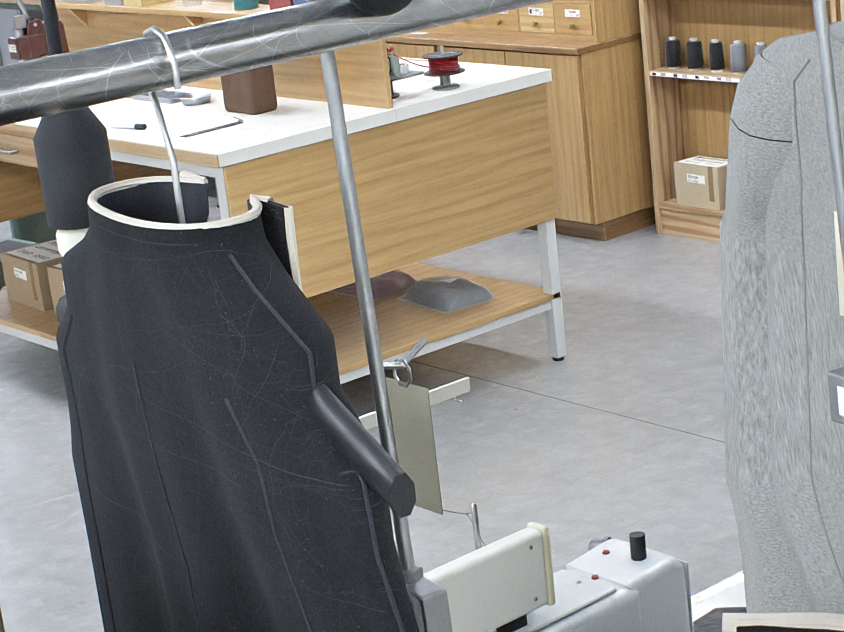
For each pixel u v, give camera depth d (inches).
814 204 57.74
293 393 32.24
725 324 63.47
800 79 56.39
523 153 230.06
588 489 198.84
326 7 36.92
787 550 62.69
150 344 35.27
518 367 239.12
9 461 225.87
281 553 32.98
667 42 284.41
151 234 34.41
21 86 32.91
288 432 32.24
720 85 284.77
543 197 233.15
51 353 266.48
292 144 208.07
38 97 33.12
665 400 222.04
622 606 78.68
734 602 99.52
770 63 57.58
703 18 283.97
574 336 248.75
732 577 102.35
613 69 287.22
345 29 37.06
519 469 206.25
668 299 259.97
